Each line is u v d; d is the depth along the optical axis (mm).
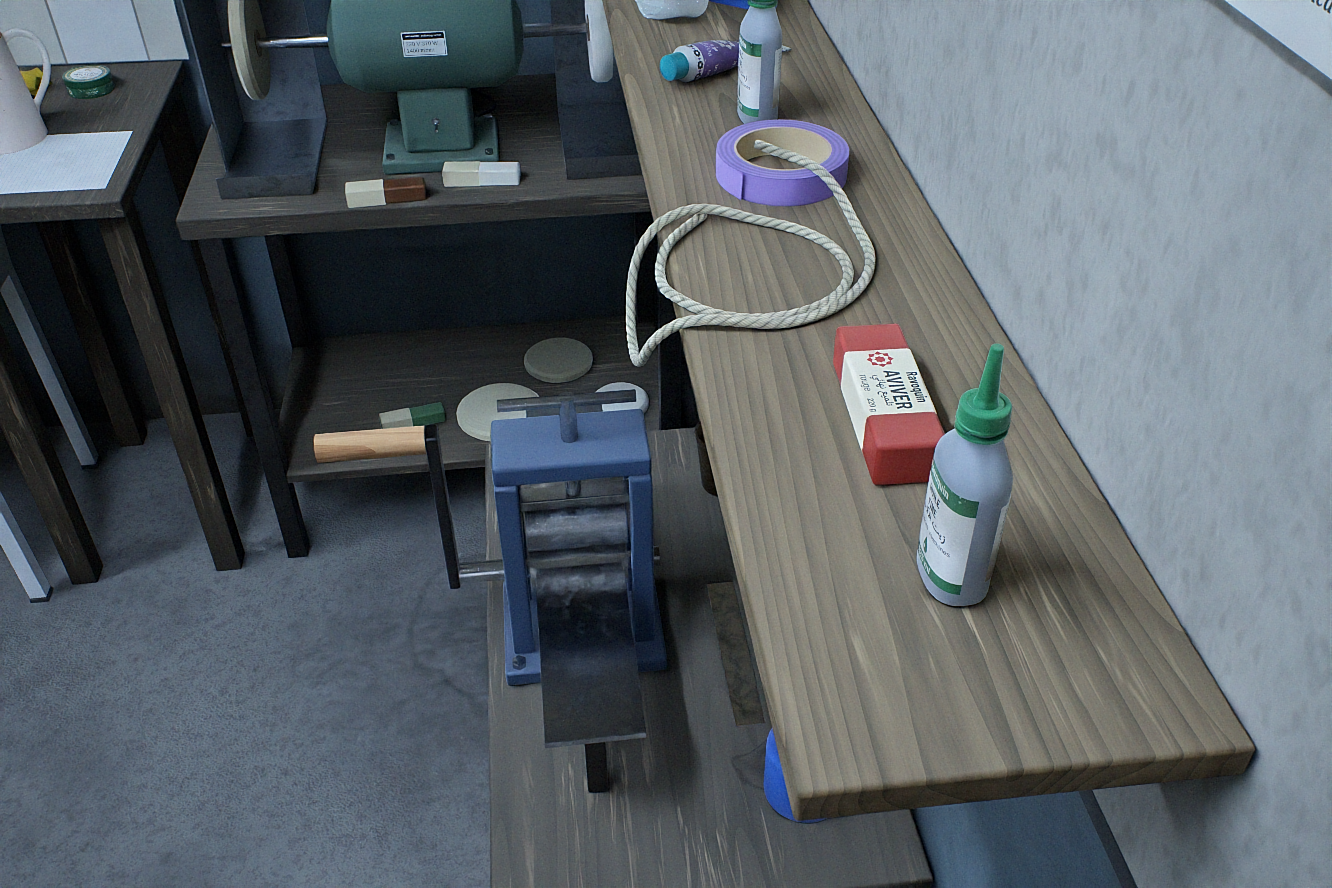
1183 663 610
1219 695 595
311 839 2034
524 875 1119
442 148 2142
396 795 2098
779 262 908
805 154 1037
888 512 696
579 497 1211
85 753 2171
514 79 2454
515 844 1143
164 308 2152
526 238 2724
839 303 852
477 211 2072
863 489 712
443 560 2535
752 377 797
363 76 2024
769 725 1246
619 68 1215
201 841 2034
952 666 609
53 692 2277
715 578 1407
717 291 878
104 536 2597
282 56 2209
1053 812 832
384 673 2304
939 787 561
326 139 2247
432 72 2033
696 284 885
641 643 1305
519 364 2694
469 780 2120
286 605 2440
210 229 2034
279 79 2234
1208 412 595
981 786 565
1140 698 594
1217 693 596
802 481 717
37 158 2053
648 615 1280
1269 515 552
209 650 2351
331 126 2289
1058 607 639
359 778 2125
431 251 2715
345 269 2718
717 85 1156
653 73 1178
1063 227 740
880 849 1137
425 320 2826
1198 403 604
